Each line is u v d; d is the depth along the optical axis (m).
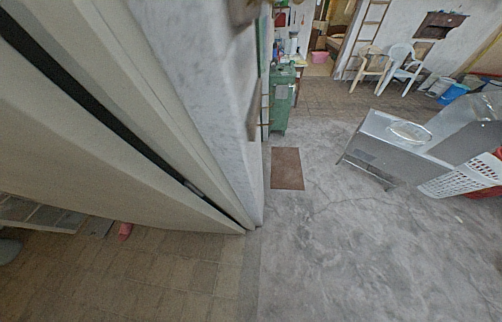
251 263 0.970
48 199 0.379
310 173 1.469
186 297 0.853
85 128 0.121
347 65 2.934
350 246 1.009
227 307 0.818
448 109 0.895
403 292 0.813
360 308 0.783
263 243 1.053
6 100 0.075
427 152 0.843
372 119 1.193
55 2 0.058
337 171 1.470
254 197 0.443
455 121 0.904
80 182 0.207
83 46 0.075
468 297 0.756
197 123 0.180
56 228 1.001
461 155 0.726
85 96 0.254
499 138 0.580
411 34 2.350
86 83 0.109
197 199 0.339
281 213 1.202
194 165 0.199
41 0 0.057
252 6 0.157
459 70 2.809
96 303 0.821
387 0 2.037
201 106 0.156
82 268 0.952
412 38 2.396
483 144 0.634
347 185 1.353
